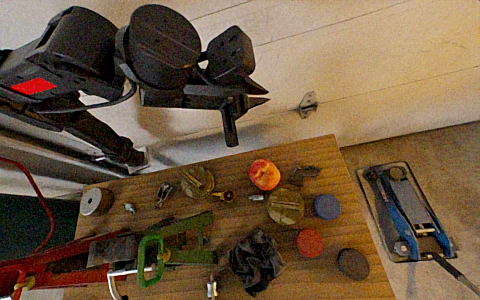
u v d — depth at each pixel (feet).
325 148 1.988
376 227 3.469
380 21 1.434
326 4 1.258
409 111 2.885
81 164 2.660
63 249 1.606
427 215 3.041
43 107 1.117
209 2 1.146
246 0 1.165
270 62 1.644
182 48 0.572
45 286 1.469
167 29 0.559
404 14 1.415
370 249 1.617
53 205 3.266
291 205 1.595
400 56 1.800
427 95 2.532
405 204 3.158
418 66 1.972
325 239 1.708
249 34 1.375
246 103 0.895
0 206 2.649
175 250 1.240
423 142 3.798
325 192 1.842
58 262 1.614
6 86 0.870
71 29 0.604
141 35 0.516
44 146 2.322
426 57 1.869
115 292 1.198
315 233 1.637
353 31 1.475
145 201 2.199
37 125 1.194
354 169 3.883
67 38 0.593
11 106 1.023
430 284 3.083
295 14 1.288
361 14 1.359
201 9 1.176
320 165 1.939
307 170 1.949
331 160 1.934
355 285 1.557
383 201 3.578
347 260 1.526
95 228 2.212
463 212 3.308
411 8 1.376
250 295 1.623
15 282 1.342
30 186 3.946
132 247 1.032
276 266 1.548
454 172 3.528
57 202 3.391
